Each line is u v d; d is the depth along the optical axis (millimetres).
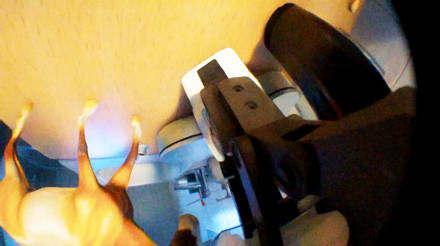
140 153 199
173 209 1307
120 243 53
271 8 69
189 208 905
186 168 520
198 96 96
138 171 706
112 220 58
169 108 147
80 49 69
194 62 104
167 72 106
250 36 91
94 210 58
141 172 709
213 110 64
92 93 102
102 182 461
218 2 66
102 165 267
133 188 1354
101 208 60
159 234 1095
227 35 88
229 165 76
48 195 51
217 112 62
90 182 70
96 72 87
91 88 97
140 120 153
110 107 122
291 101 137
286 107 148
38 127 112
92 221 53
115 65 88
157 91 121
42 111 96
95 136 159
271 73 131
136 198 1294
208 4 66
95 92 102
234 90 60
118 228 58
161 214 1245
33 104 85
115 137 173
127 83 105
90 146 179
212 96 70
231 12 72
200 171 546
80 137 90
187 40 86
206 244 536
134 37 75
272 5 67
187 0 63
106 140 174
